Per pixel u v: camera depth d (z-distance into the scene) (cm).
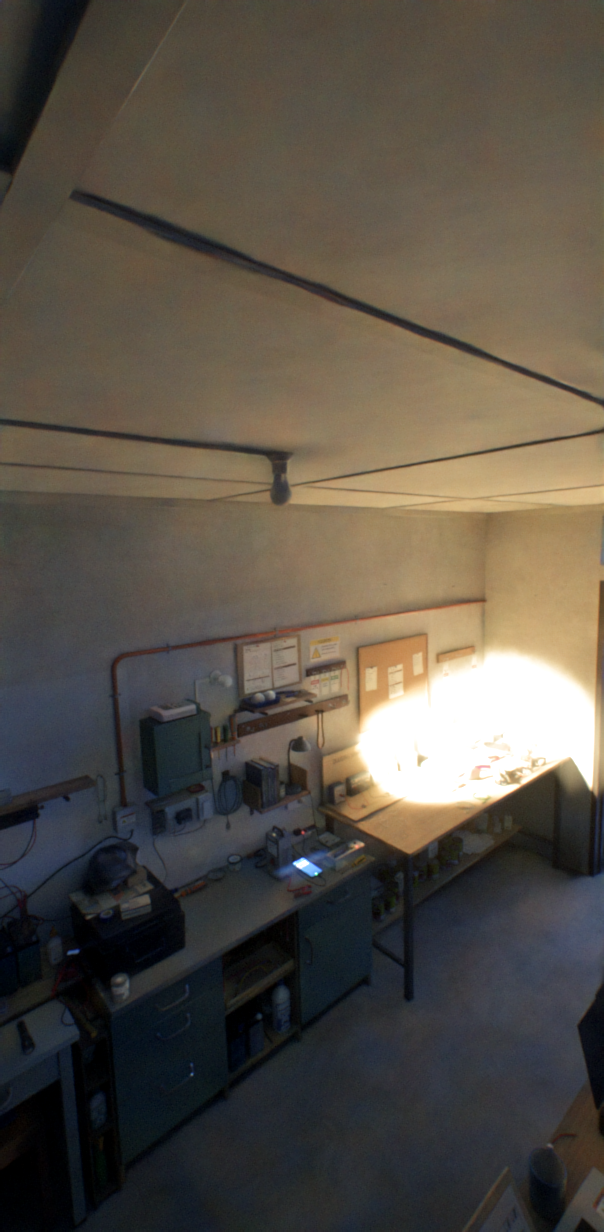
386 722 351.8
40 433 109.1
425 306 56.5
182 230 42.1
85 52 26.1
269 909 241.7
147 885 228.3
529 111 31.4
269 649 284.3
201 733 245.1
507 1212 104.5
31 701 210.7
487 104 30.9
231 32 26.2
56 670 215.9
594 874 379.3
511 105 31.0
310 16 25.5
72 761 222.8
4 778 206.4
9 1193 200.2
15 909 212.5
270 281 49.0
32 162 33.3
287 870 263.7
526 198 39.3
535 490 252.5
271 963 253.8
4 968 193.7
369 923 284.5
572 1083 235.2
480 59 28.0
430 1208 192.1
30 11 24.9
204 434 114.3
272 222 41.4
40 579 209.5
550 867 392.6
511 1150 209.8
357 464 160.4
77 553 217.9
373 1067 244.9
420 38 26.7
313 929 257.1
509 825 406.9
